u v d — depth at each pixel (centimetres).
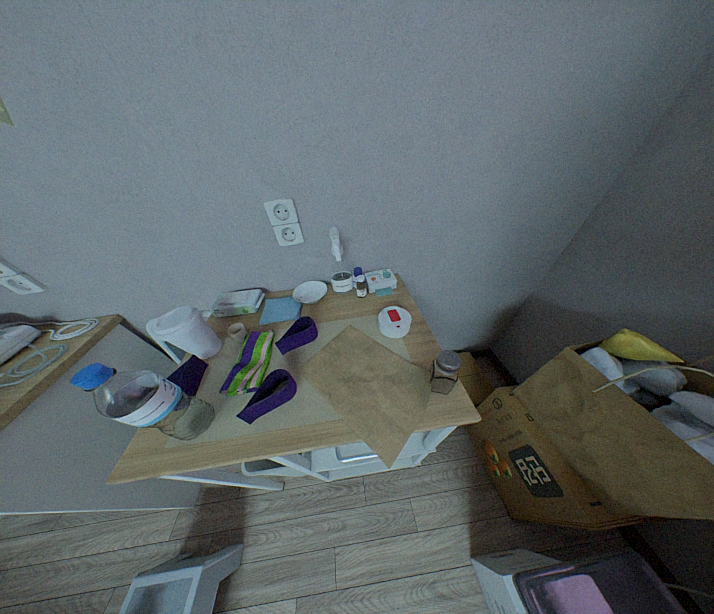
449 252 63.1
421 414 32.4
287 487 81.7
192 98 34.2
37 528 80.0
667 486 34.0
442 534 68.2
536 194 53.4
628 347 39.8
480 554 64.3
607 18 33.7
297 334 42.9
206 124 36.6
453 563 63.5
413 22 31.5
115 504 56.1
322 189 46.3
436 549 65.9
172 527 76.2
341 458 33.3
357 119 38.6
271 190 45.1
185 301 63.6
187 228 48.5
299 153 41.2
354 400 35.3
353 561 65.8
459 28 32.5
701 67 39.2
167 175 41.0
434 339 43.8
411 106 38.3
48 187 40.0
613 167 51.0
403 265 64.4
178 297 62.2
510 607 46.1
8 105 32.3
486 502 72.8
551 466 50.3
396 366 39.5
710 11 34.6
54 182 39.6
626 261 53.6
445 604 58.2
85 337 55.9
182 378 37.2
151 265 53.9
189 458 31.3
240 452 31.2
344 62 33.5
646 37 35.8
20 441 42.4
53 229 45.2
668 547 54.2
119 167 39.2
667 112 43.8
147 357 71.1
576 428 46.9
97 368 21.3
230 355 46.1
